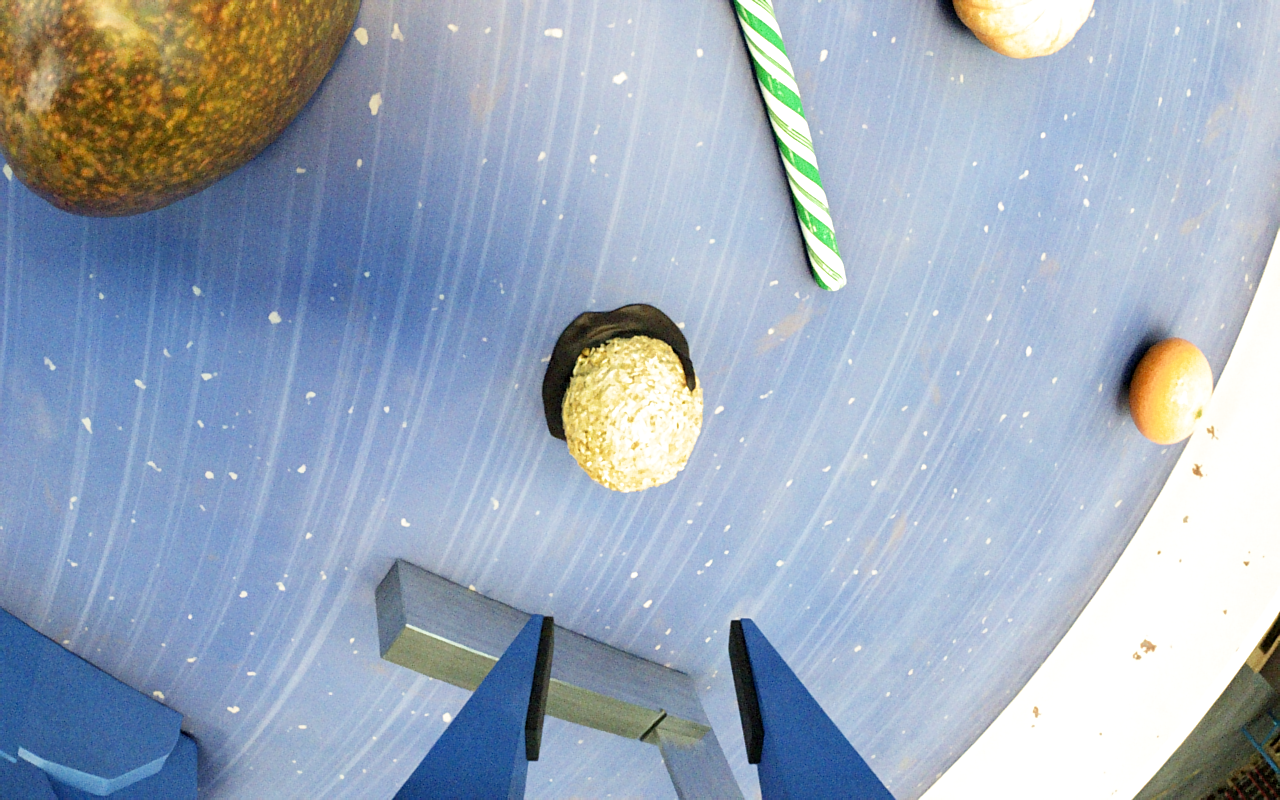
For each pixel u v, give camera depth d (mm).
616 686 314
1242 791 7835
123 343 207
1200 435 452
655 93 229
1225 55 303
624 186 240
